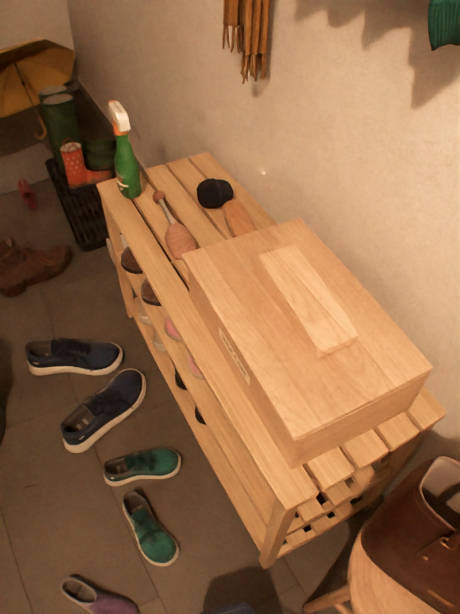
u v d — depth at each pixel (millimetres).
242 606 725
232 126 1118
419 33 525
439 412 729
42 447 1207
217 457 1125
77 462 1183
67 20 2480
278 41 809
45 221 1869
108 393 1241
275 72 862
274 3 767
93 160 1983
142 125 1825
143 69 1568
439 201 621
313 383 632
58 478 1150
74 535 1050
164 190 1137
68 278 1643
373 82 643
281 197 1034
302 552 1033
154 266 955
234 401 748
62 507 1097
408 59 563
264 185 1085
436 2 348
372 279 838
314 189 903
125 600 929
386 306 827
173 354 1074
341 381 634
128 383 1288
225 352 784
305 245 821
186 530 1071
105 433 1240
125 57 1714
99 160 1998
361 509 1067
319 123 805
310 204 937
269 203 1096
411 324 778
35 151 2268
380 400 633
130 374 1302
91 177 1927
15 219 1884
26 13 2324
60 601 936
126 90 1863
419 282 723
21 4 2270
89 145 2072
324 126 796
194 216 1066
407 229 705
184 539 1055
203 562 1018
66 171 1856
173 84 1364
